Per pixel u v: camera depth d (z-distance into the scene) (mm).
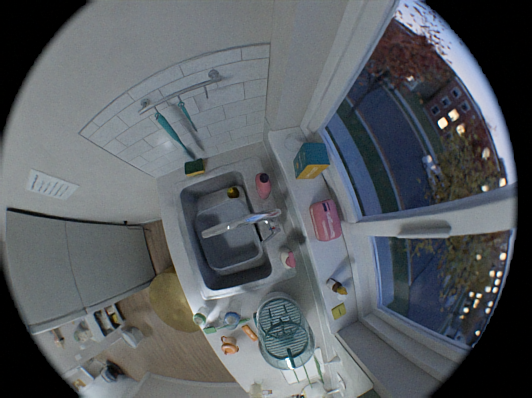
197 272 614
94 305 478
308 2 78
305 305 589
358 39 115
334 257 428
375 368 134
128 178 580
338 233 374
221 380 1144
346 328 371
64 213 449
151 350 1202
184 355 1232
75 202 457
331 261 426
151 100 283
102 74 126
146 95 259
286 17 128
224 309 587
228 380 1149
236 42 215
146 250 1435
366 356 197
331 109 317
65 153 209
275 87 339
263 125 594
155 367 1111
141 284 1133
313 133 446
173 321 1047
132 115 292
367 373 142
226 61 260
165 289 1107
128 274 1009
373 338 250
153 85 243
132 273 1068
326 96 302
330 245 434
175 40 158
